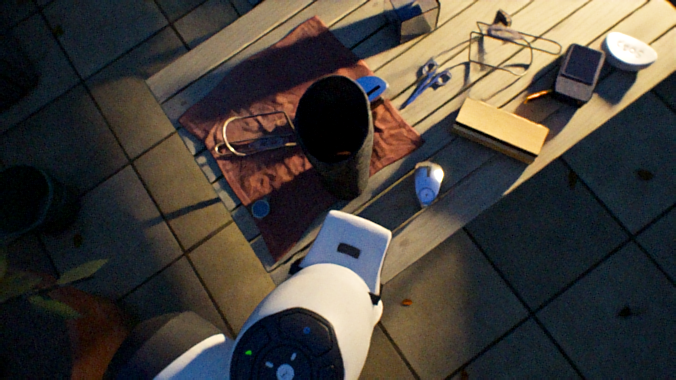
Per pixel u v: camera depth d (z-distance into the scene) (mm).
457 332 1415
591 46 844
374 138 835
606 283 1414
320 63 882
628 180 1484
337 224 417
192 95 890
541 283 1429
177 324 343
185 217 1584
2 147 1715
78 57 1784
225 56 906
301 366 265
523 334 1398
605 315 1391
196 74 901
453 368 1391
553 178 1508
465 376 1377
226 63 901
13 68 1649
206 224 1571
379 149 828
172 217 1588
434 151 820
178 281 1532
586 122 809
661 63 824
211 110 877
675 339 1358
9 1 1880
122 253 1572
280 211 815
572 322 1394
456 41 870
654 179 1478
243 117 806
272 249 800
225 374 324
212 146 857
